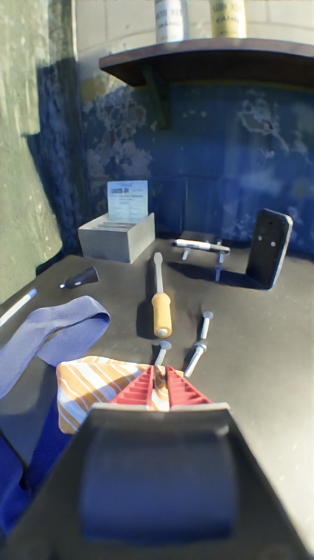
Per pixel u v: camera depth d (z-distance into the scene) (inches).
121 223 19.23
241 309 11.46
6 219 17.83
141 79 13.56
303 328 9.74
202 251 18.13
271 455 5.06
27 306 12.47
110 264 16.73
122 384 7.04
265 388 7.28
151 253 18.13
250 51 7.50
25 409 6.82
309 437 5.22
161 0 7.14
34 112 16.64
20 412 6.69
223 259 16.74
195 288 13.44
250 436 5.78
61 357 8.98
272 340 9.34
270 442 5.45
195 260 16.72
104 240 16.34
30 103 15.72
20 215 19.32
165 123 16.49
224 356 8.87
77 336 10.04
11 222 18.47
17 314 11.81
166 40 9.26
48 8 10.51
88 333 10.25
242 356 8.76
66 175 23.19
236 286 13.42
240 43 7.28
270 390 7.16
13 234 19.03
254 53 7.63
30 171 18.96
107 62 10.33
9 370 8.21
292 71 8.59
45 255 23.97
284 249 10.95
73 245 28.65
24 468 4.90
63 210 25.29
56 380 8.08
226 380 7.83
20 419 6.44
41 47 13.20
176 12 7.68
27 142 17.37
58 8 10.51
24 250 20.82
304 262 16.02
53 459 5.24
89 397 6.50
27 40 11.38
